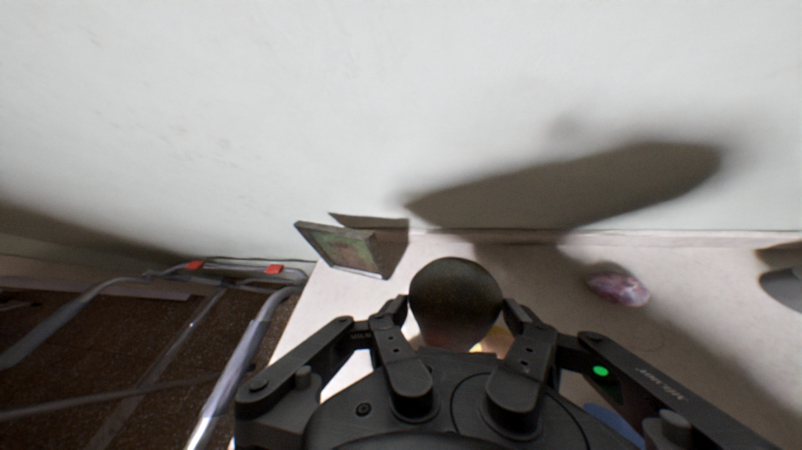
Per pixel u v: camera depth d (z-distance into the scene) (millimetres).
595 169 189
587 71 119
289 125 171
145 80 145
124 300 1354
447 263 141
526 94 133
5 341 1261
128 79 146
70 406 491
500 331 238
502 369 64
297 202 297
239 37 117
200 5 106
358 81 134
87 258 806
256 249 577
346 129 170
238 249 594
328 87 139
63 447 862
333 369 94
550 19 100
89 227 508
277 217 354
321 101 149
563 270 304
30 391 1037
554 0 94
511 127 156
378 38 112
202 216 378
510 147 174
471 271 132
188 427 851
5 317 1393
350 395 63
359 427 53
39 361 1141
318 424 54
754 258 279
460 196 248
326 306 315
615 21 99
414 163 202
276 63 128
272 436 59
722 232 266
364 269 331
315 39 115
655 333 238
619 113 140
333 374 93
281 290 451
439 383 67
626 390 69
